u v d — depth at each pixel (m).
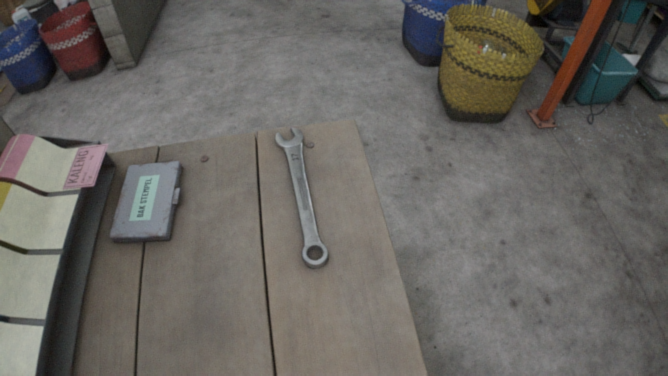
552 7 1.744
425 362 1.063
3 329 0.264
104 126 1.761
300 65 2.031
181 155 0.483
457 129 1.708
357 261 0.387
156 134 1.707
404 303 0.357
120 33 1.886
